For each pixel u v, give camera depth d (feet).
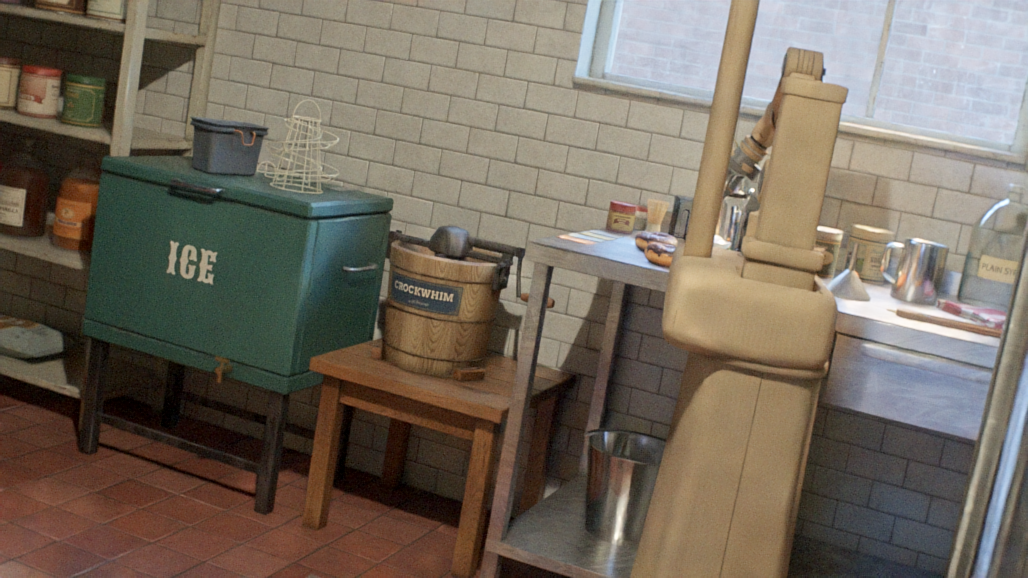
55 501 10.728
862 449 10.989
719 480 7.398
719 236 10.380
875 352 8.411
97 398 11.882
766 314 7.135
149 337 11.498
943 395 8.379
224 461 11.415
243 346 11.103
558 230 11.852
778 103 8.599
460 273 10.739
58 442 12.155
